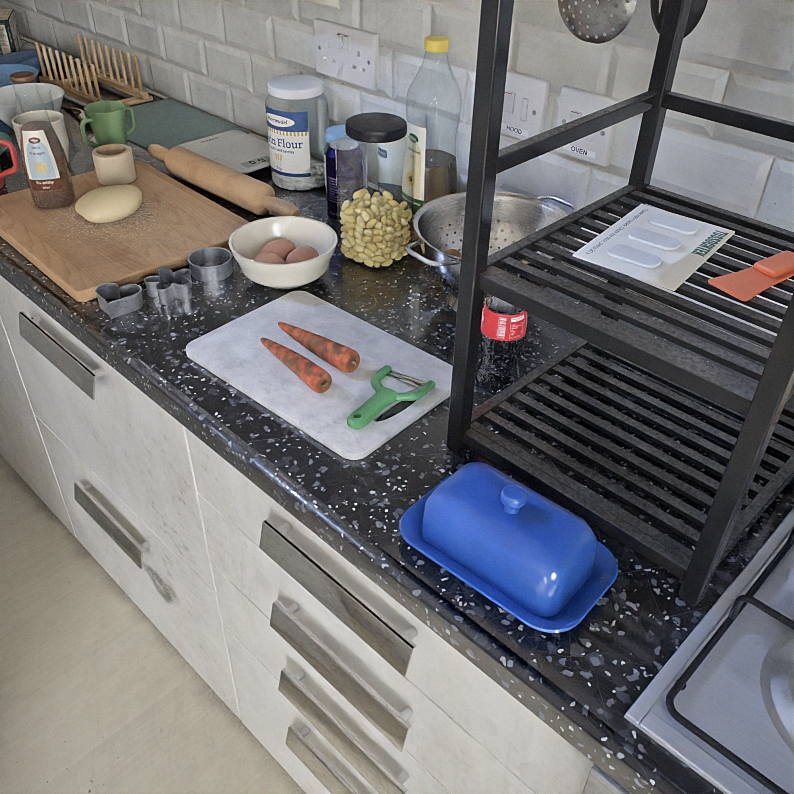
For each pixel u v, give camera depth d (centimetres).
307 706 101.0
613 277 70.1
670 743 57.5
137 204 121.6
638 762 57.0
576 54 100.1
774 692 61.0
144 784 145.0
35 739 151.4
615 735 58.5
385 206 115.1
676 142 95.7
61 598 177.7
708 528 62.7
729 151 91.8
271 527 85.1
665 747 57.6
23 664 164.2
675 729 58.4
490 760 76.8
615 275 70.2
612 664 63.3
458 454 82.7
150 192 130.3
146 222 121.3
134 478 120.9
